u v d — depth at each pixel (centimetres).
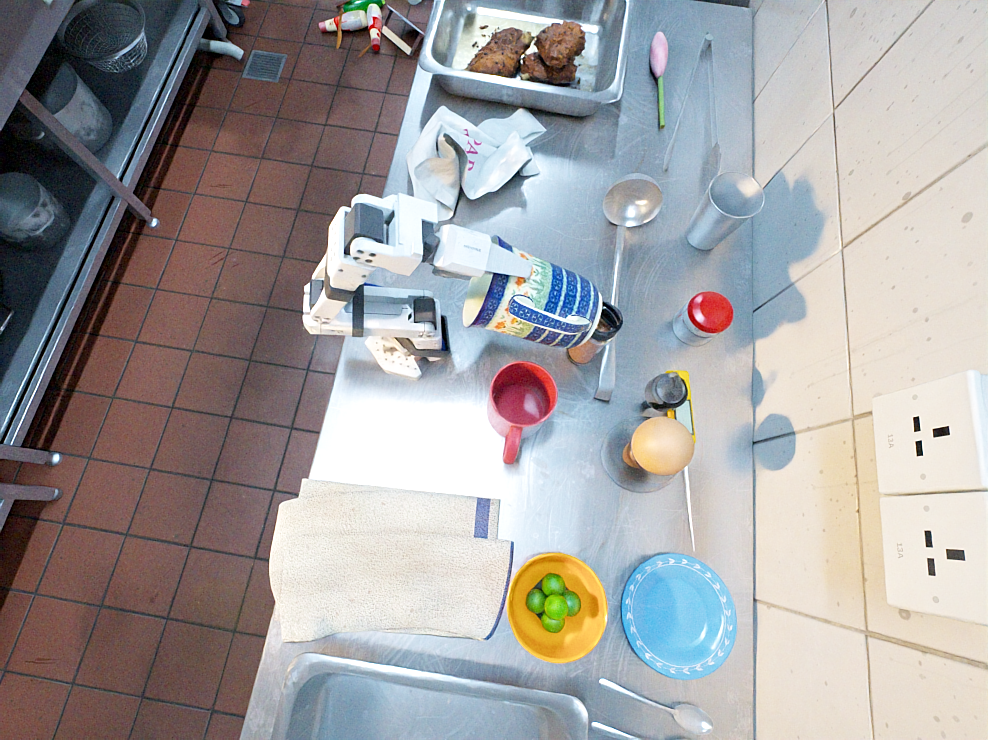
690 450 48.9
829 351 52.6
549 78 77.6
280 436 148.1
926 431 35.8
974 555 31.0
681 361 66.5
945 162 42.0
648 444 49.4
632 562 58.9
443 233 38.8
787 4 74.6
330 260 39.4
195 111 183.3
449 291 69.1
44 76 141.0
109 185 146.4
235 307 160.3
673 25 84.6
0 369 134.0
